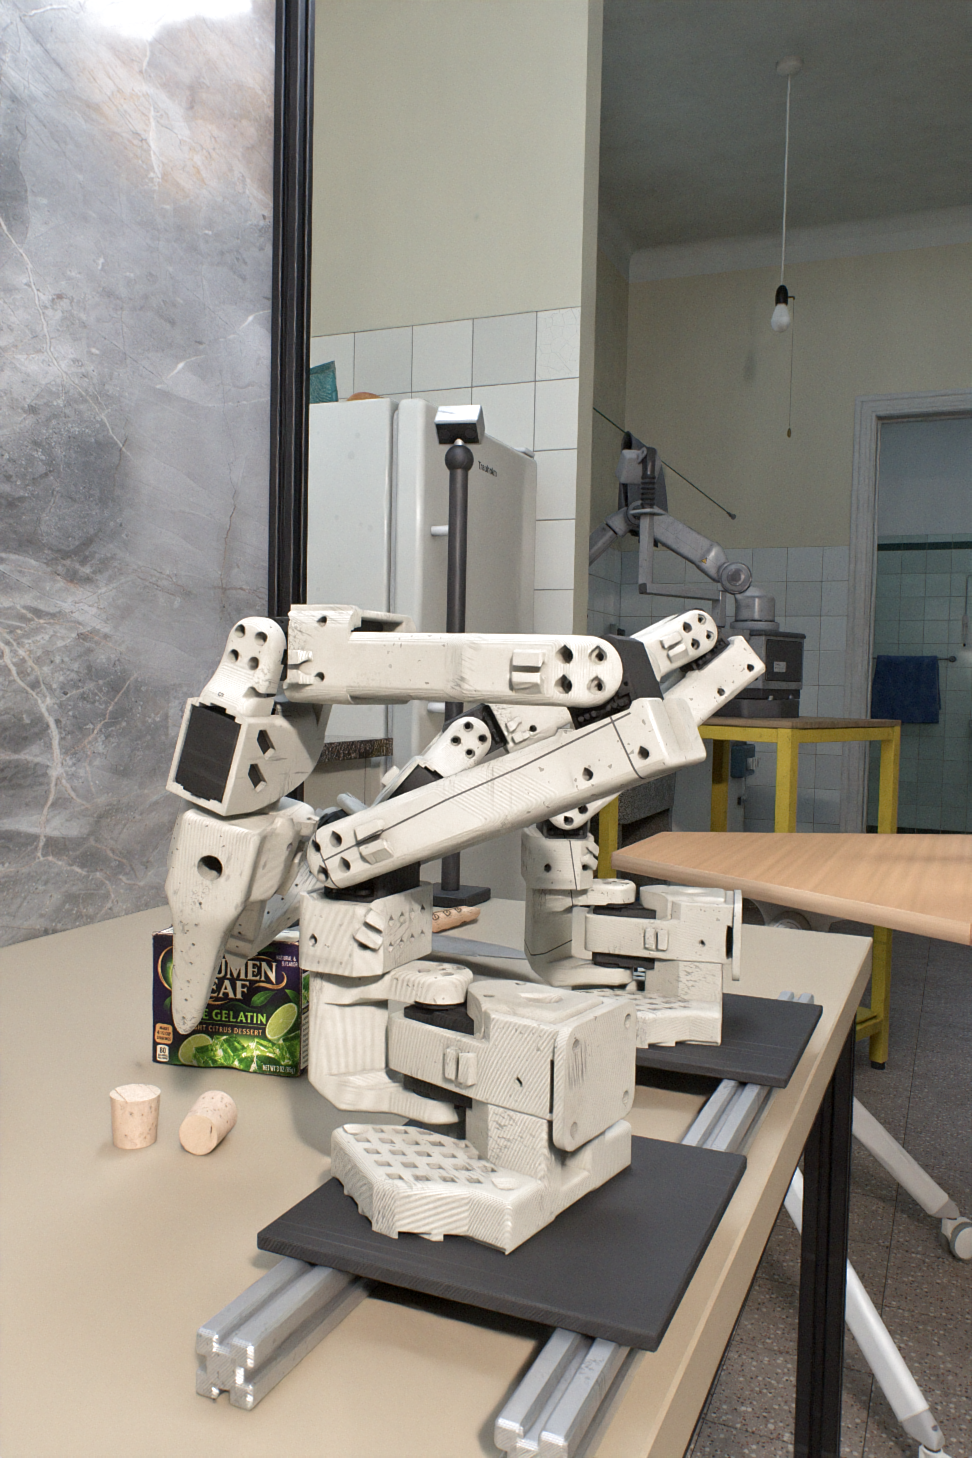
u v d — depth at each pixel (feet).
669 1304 1.101
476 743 1.945
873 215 15.320
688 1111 1.834
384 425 6.205
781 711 9.092
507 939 3.045
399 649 1.315
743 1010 2.115
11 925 2.861
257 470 3.749
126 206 3.138
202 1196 1.495
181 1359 1.136
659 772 1.206
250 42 3.624
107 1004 2.360
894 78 11.897
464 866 6.859
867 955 3.024
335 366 8.625
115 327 3.117
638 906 2.033
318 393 7.914
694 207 15.192
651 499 8.258
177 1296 1.252
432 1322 1.212
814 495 15.965
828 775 16.022
